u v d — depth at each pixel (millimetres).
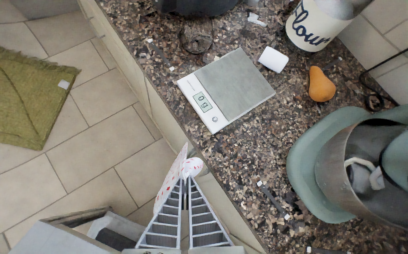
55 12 1575
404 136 350
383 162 348
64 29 1575
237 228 908
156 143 1452
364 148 531
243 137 582
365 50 686
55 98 1417
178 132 870
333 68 693
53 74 1458
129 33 615
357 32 678
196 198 171
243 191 543
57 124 1387
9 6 1556
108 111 1461
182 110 576
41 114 1376
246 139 582
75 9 1619
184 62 616
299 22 599
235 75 607
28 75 1431
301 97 644
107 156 1383
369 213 382
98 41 1590
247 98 593
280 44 686
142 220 1314
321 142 573
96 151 1381
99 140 1402
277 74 653
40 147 1323
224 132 578
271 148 585
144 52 606
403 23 602
